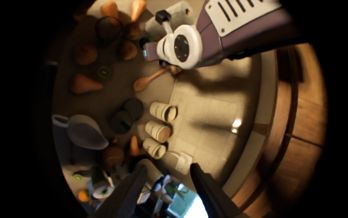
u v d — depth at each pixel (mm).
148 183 380
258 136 219
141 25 277
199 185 67
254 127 291
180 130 556
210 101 463
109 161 244
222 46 57
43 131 282
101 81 253
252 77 335
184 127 541
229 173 355
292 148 65
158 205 646
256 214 65
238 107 376
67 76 142
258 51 51
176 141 565
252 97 336
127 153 435
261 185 93
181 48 94
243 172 214
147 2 424
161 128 450
